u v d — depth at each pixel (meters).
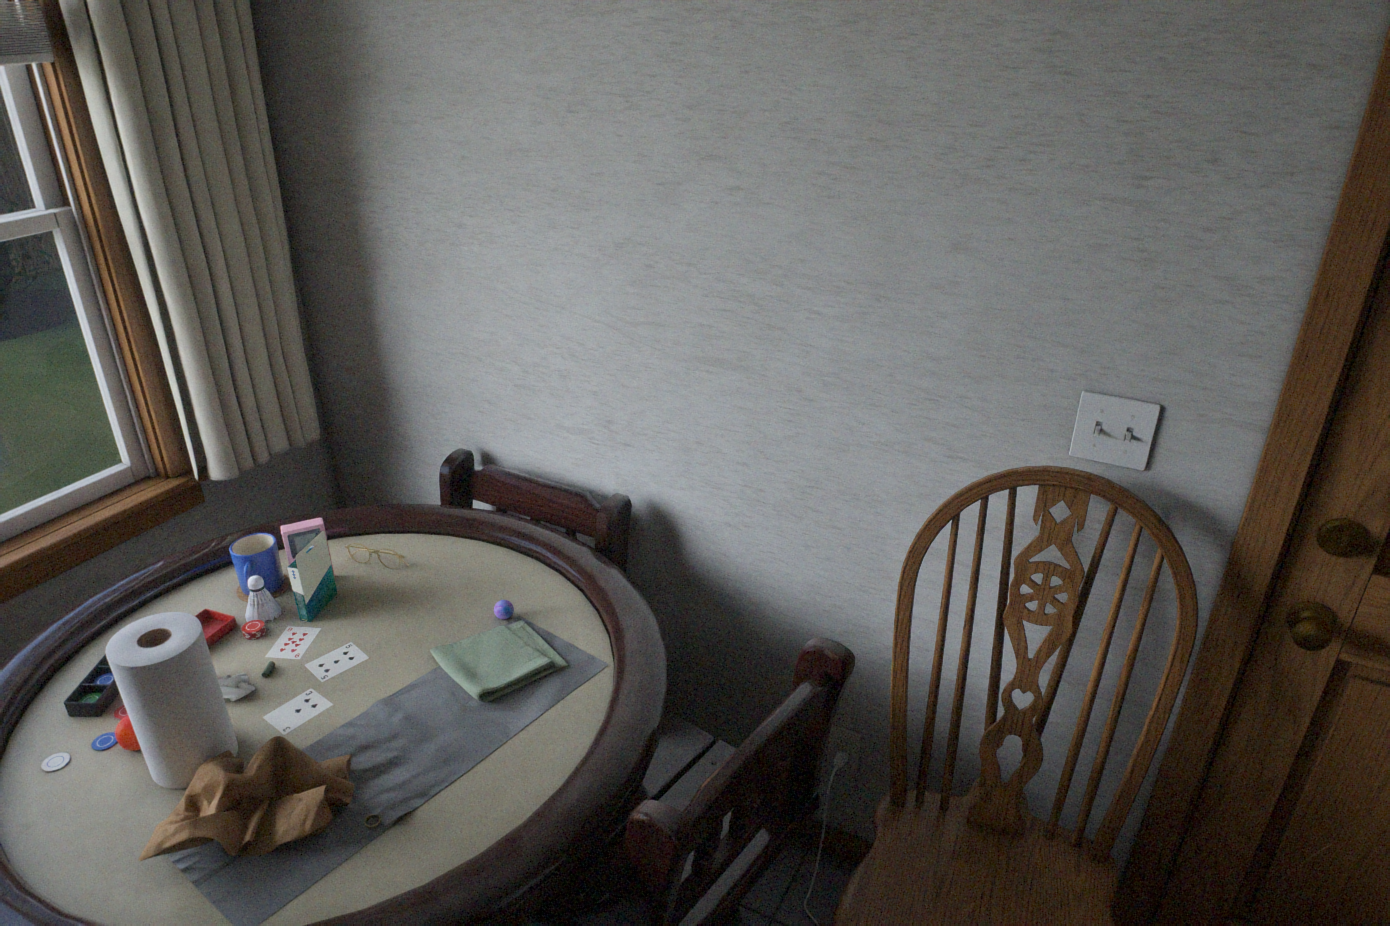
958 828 1.636
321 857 1.226
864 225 1.499
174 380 1.907
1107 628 1.473
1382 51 1.086
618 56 1.584
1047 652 1.516
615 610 1.675
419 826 1.276
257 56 1.873
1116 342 1.385
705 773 1.716
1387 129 1.111
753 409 1.746
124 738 1.372
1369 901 1.556
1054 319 1.415
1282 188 1.203
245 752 1.397
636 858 1.220
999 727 1.578
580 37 1.604
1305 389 1.272
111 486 1.962
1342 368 1.241
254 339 2.006
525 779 1.355
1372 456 1.281
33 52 1.572
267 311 2.006
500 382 2.034
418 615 1.712
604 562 1.811
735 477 1.832
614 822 1.305
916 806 1.680
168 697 1.261
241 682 1.525
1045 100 1.298
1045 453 1.508
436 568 1.852
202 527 2.136
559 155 1.723
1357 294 1.197
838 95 1.434
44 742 1.409
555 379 1.954
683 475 1.893
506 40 1.677
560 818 1.246
